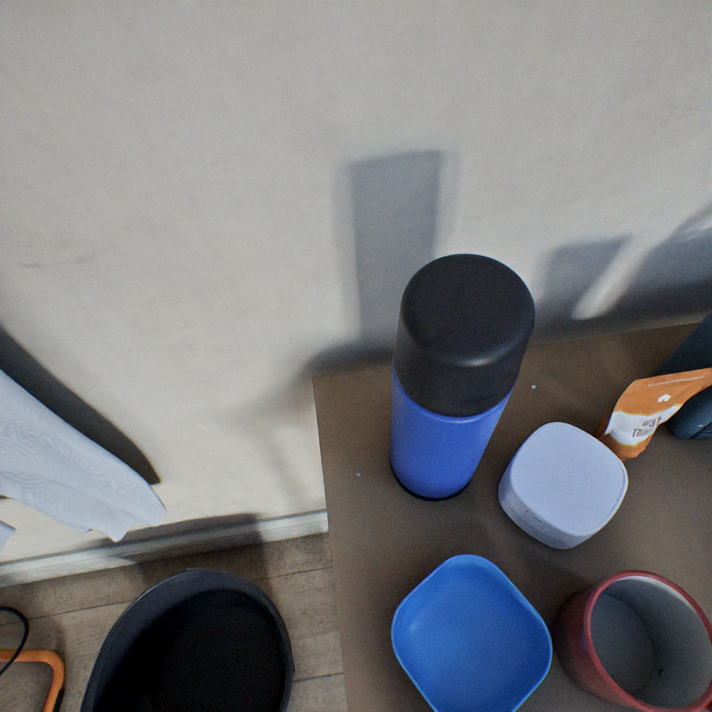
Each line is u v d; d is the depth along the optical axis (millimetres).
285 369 609
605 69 342
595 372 571
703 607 475
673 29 327
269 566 1223
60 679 1122
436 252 469
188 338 529
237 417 699
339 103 335
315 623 1172
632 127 384
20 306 455
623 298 581
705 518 506
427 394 328
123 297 463
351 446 542
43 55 289
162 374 580
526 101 353
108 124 326
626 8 312
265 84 318
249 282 468
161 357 551
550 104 358
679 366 504
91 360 538
